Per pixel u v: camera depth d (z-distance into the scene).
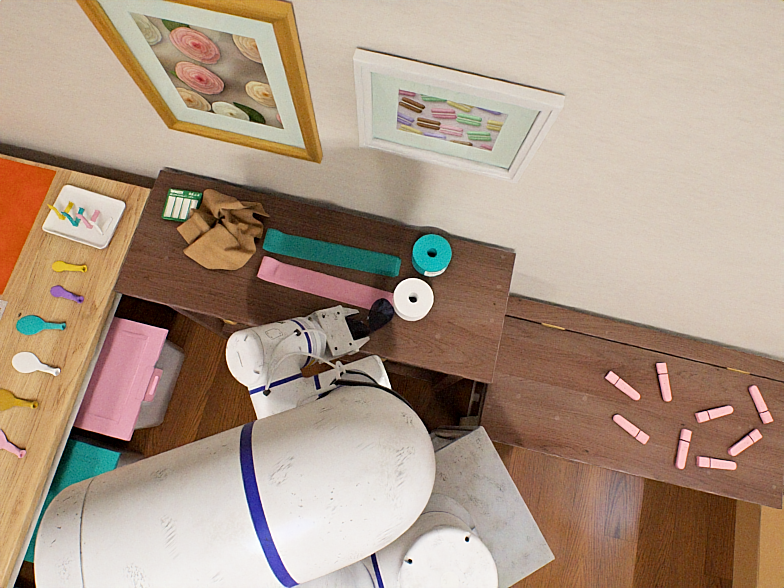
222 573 0.319
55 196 1.274
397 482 0.339
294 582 0.342
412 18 0.636
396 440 0.351
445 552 0.814
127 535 0.318
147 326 1.656
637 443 1.466
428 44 0.672
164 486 0.335
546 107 0.693
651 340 1.543
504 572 1.069
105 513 0.327
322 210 1.246
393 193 1.126
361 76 0.726
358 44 0.703
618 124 0.733
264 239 1.222
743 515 1.822
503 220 1.124
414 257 1.178
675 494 1.873
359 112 0.817
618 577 1.797
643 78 0.639
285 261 1.211
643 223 0.988
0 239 1.241
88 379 1.269
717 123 0.681
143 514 0.324
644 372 1.518
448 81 0.690
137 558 0.313
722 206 0.866
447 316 1.191
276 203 1.246
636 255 1.131
